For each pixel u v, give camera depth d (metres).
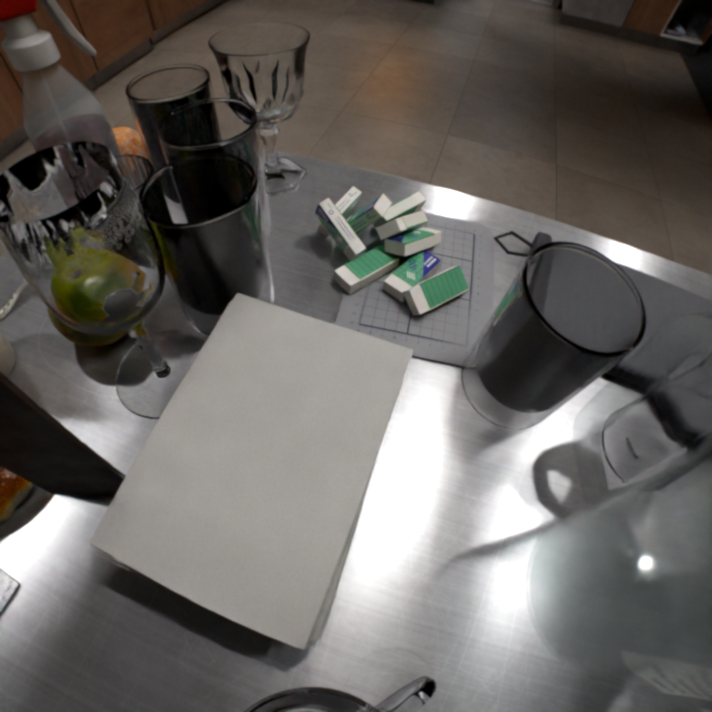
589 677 0.229
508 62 2.754
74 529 0.270
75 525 0.271
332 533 0.215
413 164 1.971
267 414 0.248
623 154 2.169
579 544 0.273
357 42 2.812
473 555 0.271
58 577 0.253
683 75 2.930
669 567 0.263
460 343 0.353
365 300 0.373
